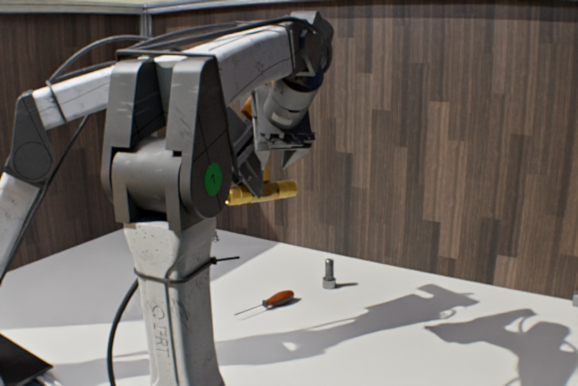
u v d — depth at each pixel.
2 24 1.075
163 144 0.398
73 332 0.931
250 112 0.865
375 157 1.203
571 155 0.976
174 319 0.425
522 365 0.823
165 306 0.422
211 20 1.344
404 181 1.180
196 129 0.374
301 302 1.070
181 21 1.397
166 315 0.425
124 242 1.402
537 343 0.887
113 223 1.478
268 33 0.515
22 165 0.678
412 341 0.915
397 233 1.221
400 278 1.179
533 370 0.806
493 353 0.864
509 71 1.001
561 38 0.931
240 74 0.470
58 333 0.924
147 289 0.425
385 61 1.132
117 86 0.401
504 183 1.062
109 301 1.060
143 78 0.402
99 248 1.356
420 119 1.125
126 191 0.402
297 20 0.546
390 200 1.210
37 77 1.186
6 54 1.100
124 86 0.398
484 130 1.058
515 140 1.029
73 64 1.273
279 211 1.381
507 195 1.065
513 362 0.833
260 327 0.970
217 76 0.392
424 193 1.162
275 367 0.842
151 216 0.429
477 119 1.060
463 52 1.039
